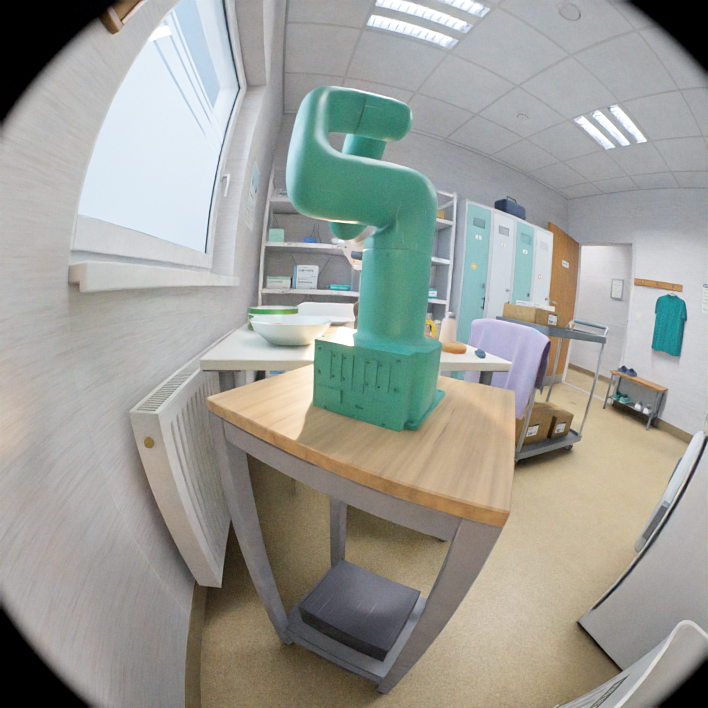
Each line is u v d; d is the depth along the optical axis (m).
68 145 0.108
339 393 0.284
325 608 0.455
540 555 0.815
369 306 0.298
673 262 1.603
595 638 0.358
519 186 2.706
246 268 1.671
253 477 1.235
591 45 0.409
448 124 1.985
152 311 0.506
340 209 0.256
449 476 0.198
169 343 0.616
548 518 1.021
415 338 0.304
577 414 2.287
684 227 1.335
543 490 1.234
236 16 0.374
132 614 0.213
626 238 2.174
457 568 0.182
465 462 0.218
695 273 1.344
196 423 0.595
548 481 1.308
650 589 0.282
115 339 0.360
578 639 0.396
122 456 0.361
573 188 2.548
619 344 3.343
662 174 1.232
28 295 0.132
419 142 2.297
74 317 0.236
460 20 0.673
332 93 0.260
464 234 2.185
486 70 1.084
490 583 0.726
